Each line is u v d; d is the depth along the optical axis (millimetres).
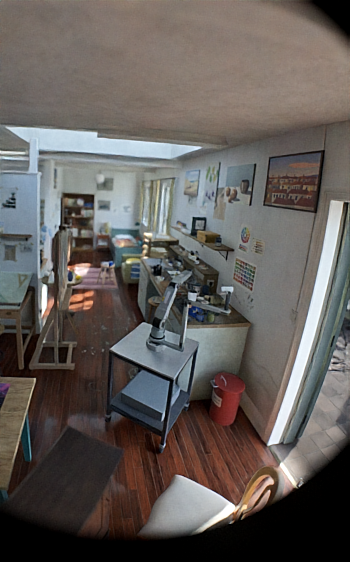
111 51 1003
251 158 2597
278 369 2056
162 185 6073
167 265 4236
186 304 1969
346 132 1493
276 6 474
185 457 1949
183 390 2550
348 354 3357
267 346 2230
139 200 8597
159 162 4641
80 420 2276
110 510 1500
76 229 8335
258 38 805
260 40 815
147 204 8067
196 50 945
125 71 1192
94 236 8660
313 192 1761
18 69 1191
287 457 1882
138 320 4222
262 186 2414
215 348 2491
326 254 1700
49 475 901
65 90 1485
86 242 8637
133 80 1295
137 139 2453
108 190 8374
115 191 8446
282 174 2094
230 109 1628
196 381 2546
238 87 1260
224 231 3125
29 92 1527
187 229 4199
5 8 709
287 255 2056
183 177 4649
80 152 4412
